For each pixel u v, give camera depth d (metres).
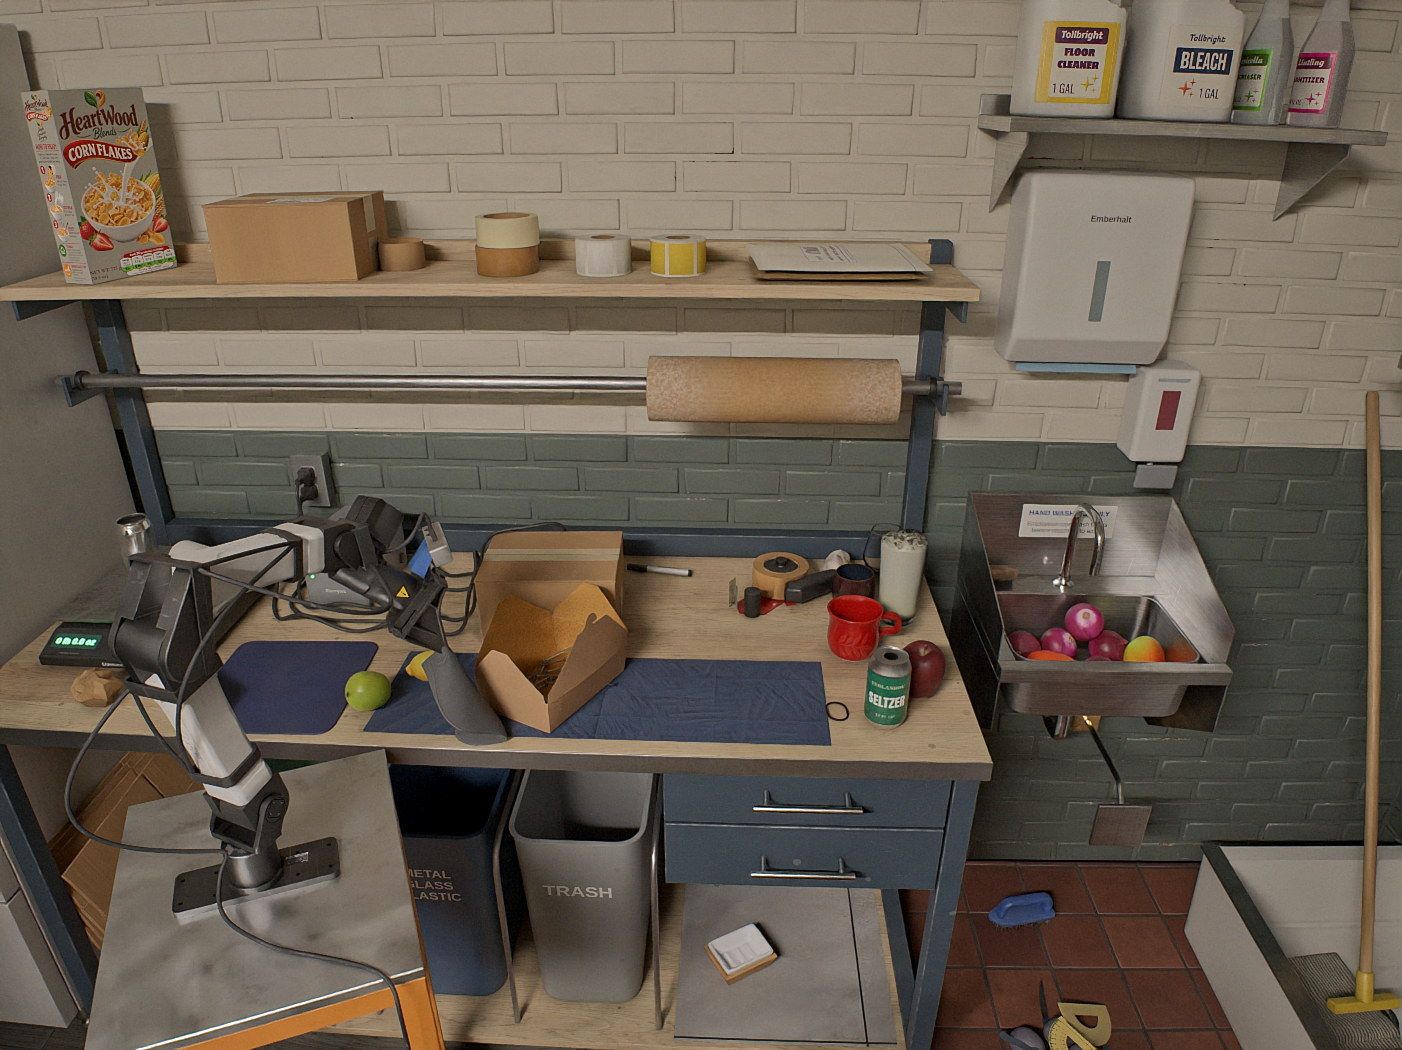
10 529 1.632
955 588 2.029
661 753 1.390
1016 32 1.571
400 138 1.687
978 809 2.312
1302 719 2.155
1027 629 1.946
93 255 1.548
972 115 1.633
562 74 1.634
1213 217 1.686
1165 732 2.187
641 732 1.434
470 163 1.704
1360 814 2.273
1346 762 2.207
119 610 0.954
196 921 1.087
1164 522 1.925
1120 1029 1.925
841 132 1.654
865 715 1.451
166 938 1.062
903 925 2.019
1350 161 1.630
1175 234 1.574
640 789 2.092
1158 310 1.631
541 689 1.533
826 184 1.694
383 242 1.655
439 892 1.707
